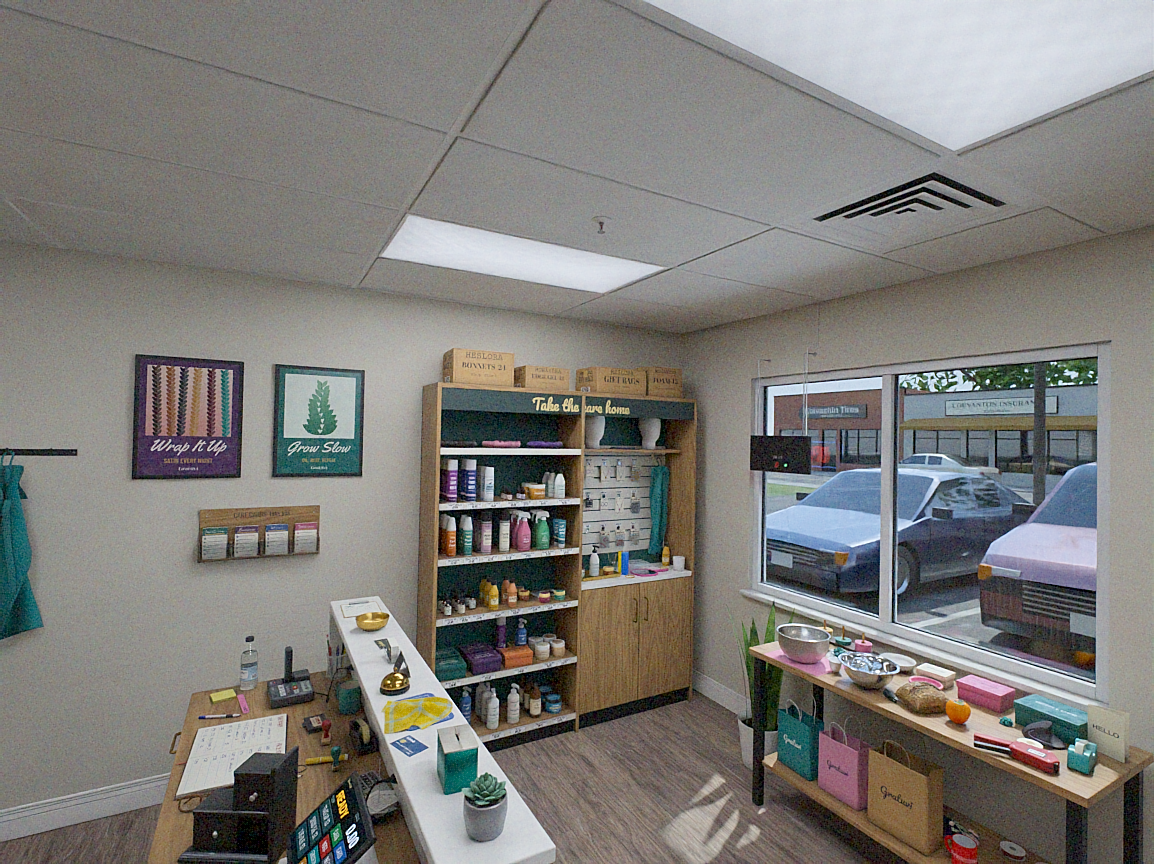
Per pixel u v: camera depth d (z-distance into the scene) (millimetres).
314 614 3058
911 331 2788
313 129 1499
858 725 2980
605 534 3885
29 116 1464
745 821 2676
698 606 4082
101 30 1151
